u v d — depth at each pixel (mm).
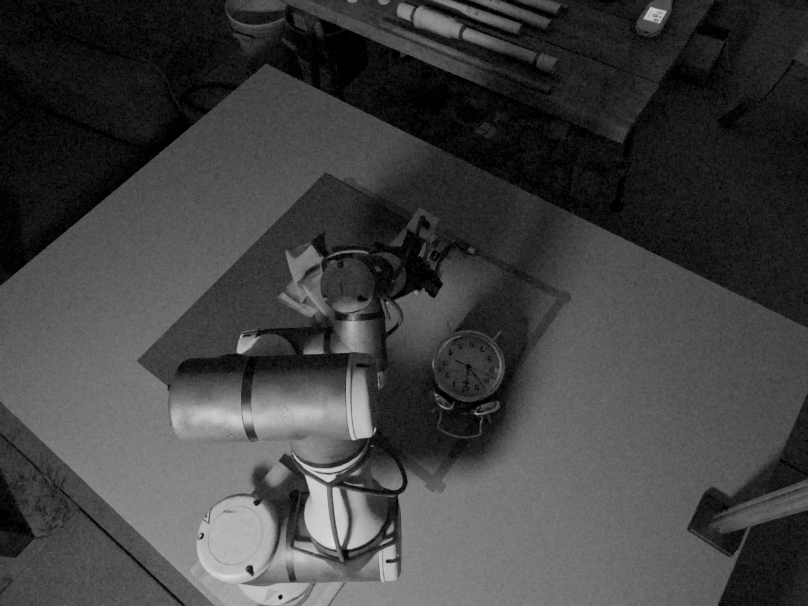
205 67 2520
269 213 1101
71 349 980
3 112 1721
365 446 518
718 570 762
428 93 1878
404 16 1358
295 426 466
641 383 893
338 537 548
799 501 601
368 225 1070
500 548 789
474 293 989
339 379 464
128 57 1534
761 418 856
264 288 1015
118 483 863
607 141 2166
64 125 1710
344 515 561
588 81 1247
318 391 461
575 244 1026
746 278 1846
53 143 1675
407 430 877
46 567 1540
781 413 858
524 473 836
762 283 1834
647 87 1227
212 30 2656
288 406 461
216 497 845
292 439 481
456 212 1076
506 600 758
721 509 787
